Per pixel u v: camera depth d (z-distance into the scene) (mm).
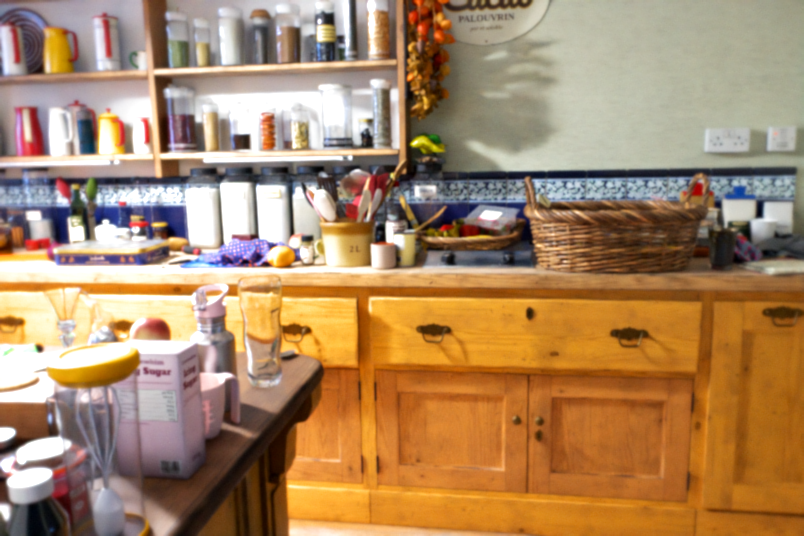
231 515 1234
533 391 2248
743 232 2551
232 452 972
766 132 2575
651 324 2130
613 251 2092
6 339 2496
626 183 2677
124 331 2382
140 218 2873
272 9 2785
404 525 2388
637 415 2217
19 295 2457
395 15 2713
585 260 2120
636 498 2254
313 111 2829
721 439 2164
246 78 2850
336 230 2315
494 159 2748
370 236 2361
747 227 2545
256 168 2908
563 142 2695
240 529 1260
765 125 2571
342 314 2249
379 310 2260
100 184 3025
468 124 2740
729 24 2532
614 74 2624
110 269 2401
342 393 2354
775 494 2167
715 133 2571
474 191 2773
